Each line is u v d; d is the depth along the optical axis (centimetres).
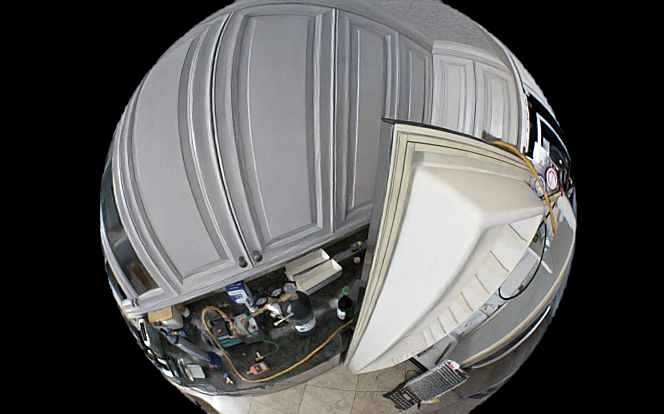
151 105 15.7
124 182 17.9
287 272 113.6
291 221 64.9
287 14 22.9
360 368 79.8
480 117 59.9
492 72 35.9
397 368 119.2
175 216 36.8
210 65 22.9
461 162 23.6
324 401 90.1
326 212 73.6
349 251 133.8
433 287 23.6
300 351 71.9
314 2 20.5
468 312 46.4
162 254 36.5
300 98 44.6
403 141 19.8
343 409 81.3
